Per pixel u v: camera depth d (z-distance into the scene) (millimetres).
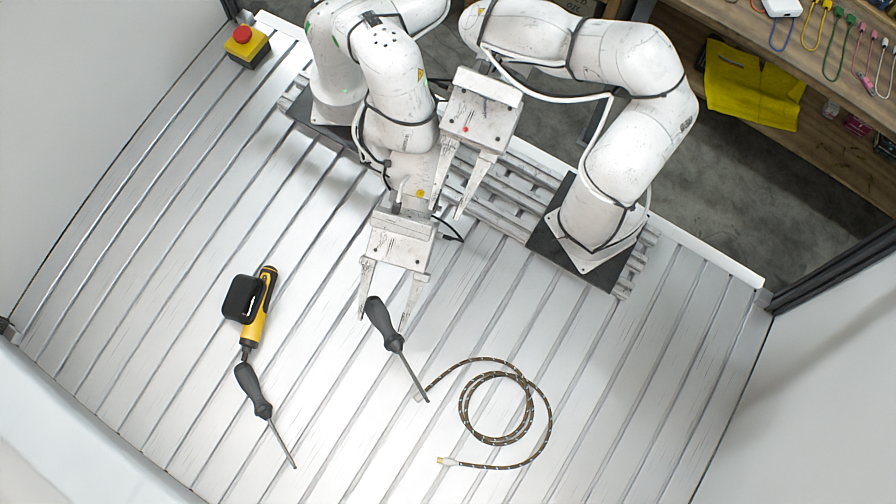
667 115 756
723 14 1424
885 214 2230
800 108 2144
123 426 1150
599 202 809
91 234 1253
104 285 1221
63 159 1152
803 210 2227
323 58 1105
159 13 1191
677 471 1127
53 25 953
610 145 754
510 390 1172
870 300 836
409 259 1035
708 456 1134
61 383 1159
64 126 1110
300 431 1145
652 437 1147
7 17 851
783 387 999
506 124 896
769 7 1406
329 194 1281
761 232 2198
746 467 967
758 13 1430
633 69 726
